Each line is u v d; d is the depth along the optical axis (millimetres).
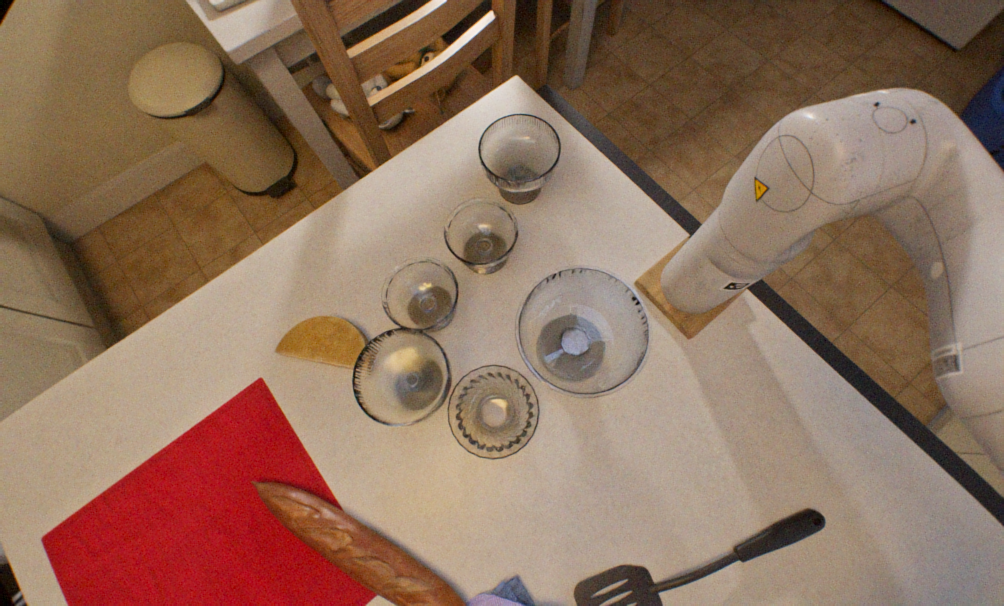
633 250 625
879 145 269
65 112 1206
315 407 568
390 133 1032
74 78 1163
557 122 701
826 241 1395
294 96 901
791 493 517
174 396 578
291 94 893
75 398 582
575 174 668
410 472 539
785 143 302
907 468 522
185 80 1122
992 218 250
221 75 1162
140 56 1220
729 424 544
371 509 526
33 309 1074
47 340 1057
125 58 1202
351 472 541
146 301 1405
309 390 575
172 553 517
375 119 764
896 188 284
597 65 1658
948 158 270
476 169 677
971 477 519
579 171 670
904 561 492
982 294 239
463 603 474
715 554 499
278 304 616
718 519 511
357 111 717
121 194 1471
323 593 498
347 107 721
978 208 256
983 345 229
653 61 1655
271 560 511
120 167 1409
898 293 1332
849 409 545
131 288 1422
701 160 1507
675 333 584
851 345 1285
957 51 1621
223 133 1235
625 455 537
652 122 1565
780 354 570
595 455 538
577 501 522
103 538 525
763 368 565
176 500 536
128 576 511
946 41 1580
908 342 1283
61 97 1175
